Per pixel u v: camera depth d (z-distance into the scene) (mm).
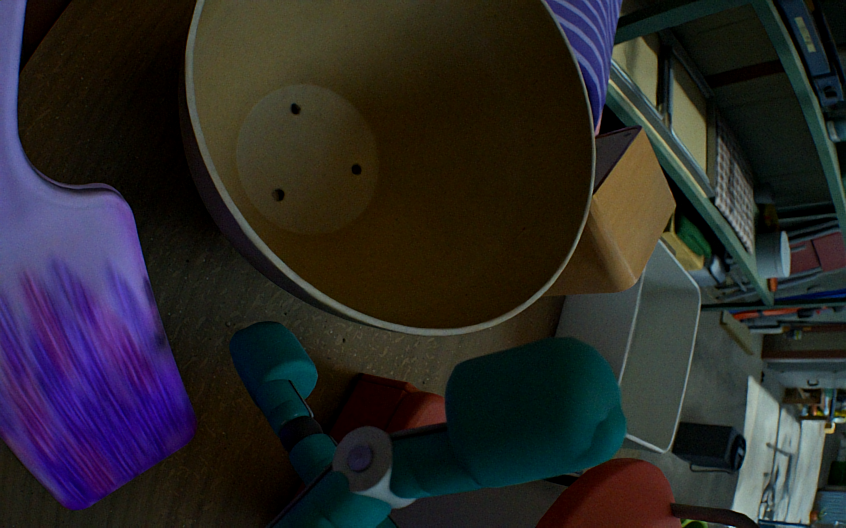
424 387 303
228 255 234
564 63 226
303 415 137
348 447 87
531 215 238
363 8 231
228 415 228
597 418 71
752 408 3006
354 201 276
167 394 171
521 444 72
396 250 256
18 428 113
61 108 176
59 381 125
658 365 410
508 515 161
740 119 1470
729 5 638
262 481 235
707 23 1154
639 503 145
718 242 1820
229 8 166
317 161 263
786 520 4387
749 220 1456
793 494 4496
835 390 3911
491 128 262
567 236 214
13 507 144
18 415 112
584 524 135
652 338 427
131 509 188
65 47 174
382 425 229
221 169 211
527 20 224
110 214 119
